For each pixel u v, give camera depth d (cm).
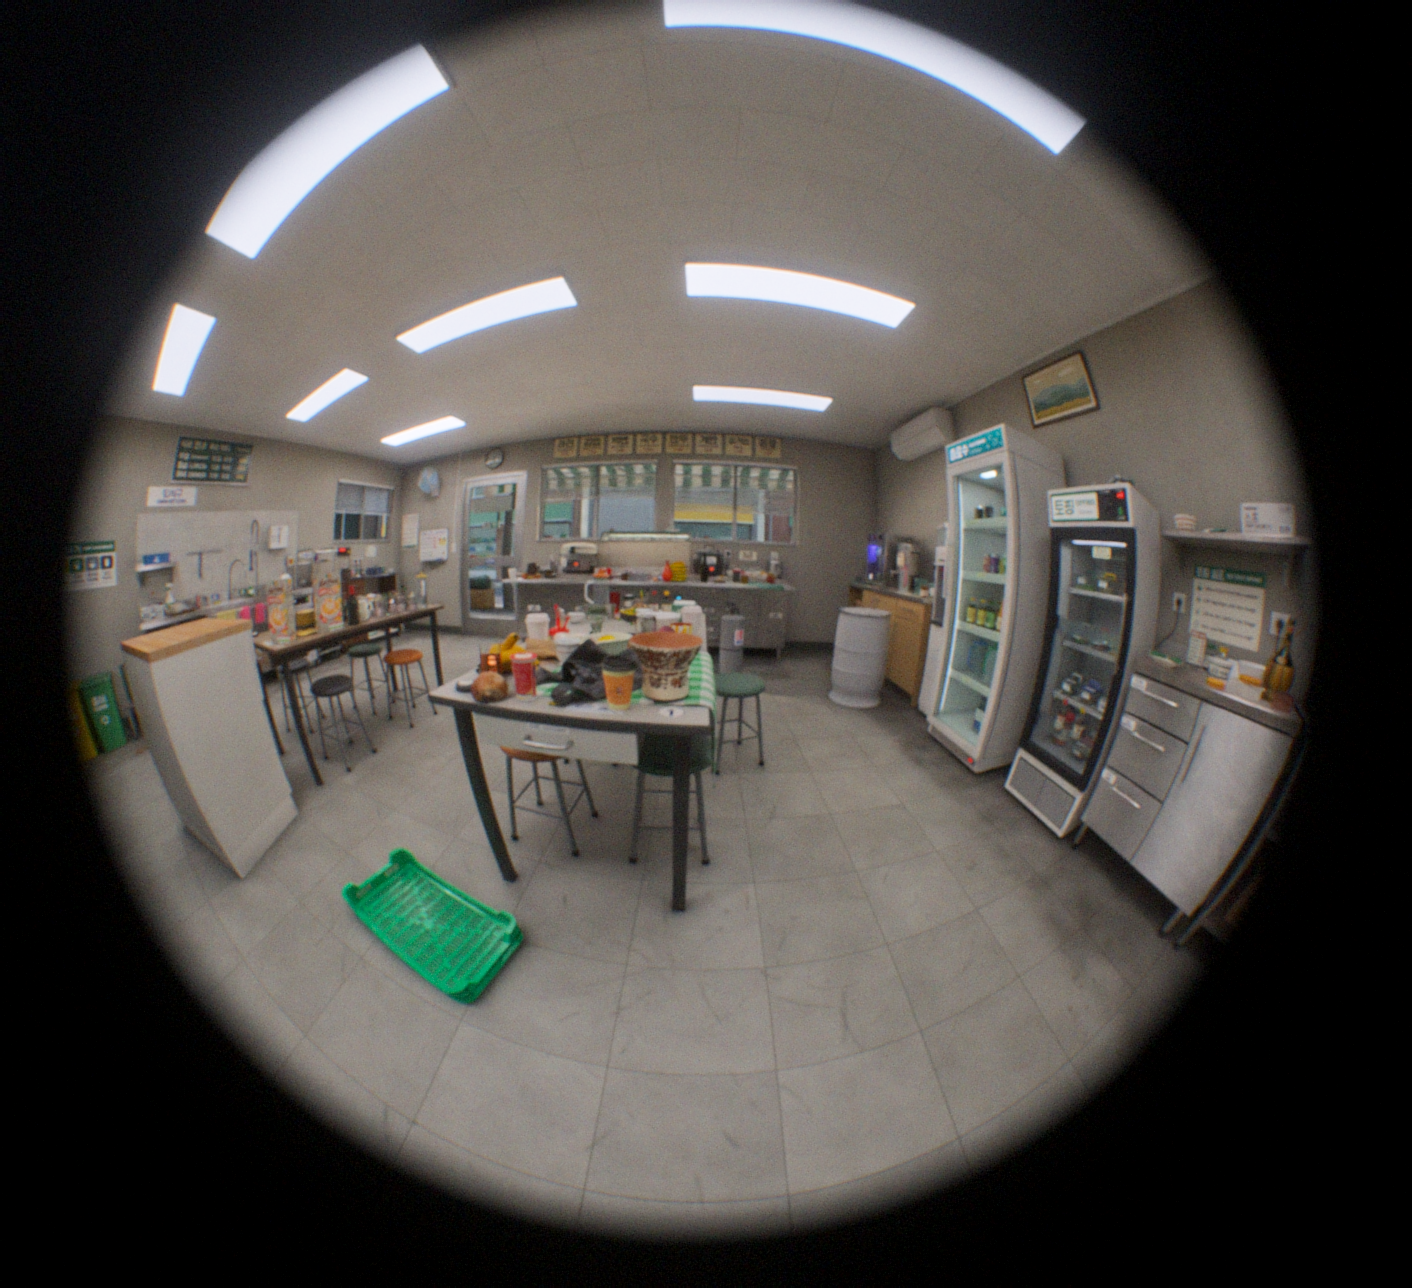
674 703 87.7
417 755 162.8
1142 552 55.0
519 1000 46.2
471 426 356.9
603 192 69.8
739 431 428.9
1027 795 109.2
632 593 406.7
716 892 103.5
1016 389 149.7
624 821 143.1
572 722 78.1
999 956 40.1
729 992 59.5
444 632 479.9
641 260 127.2
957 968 45.0
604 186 65.8
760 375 274.1
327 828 77.1
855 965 62.4
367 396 197.9
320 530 283.6
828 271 123.0
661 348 233.8
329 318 73.9
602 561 460.2
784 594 405.0
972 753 155.6
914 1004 38.8
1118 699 64.5
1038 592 135.5
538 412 350.6
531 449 440.1
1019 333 102.7
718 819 147.5
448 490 450.0
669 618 164.4
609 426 420.4
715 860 120.9
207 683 32.6
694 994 59.1
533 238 93.3
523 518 454.0
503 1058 23.2
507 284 127.4
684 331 208.3
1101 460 89.0
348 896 49.0
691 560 457.1
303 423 175.7
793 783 175.1
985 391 187.5
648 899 99.0
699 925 87.8
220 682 40.7
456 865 94.8
